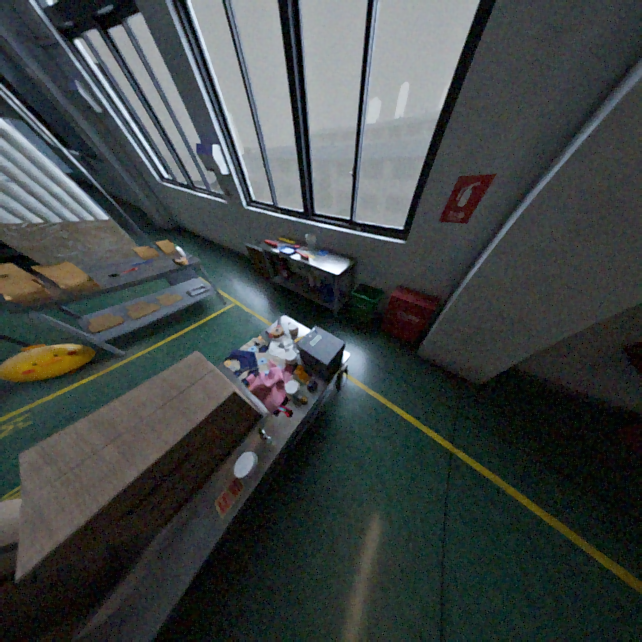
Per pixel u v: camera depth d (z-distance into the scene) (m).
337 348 1.114
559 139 1.045
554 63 0.977
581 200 0.891
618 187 0.844
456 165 1.255
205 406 0.646
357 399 1.688
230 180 2.766
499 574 1.096
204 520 0.765
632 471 1.419
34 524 0.502
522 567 1.117
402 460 1.371
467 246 1.452
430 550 1.120
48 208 3.039
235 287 3.165
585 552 1.175
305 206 2.251
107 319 2.168
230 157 2.570
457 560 1.108
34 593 0.607
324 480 1.298
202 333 2.363
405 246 1.724
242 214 3.094
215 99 2.272
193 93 2.298
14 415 1.766
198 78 2.171
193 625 1.024
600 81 0.954
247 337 2.291
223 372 1.218
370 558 1.097
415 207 1.557
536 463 1.398
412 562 1.094
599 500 1.309
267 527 1.174
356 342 2.190
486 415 1.596
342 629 0.990
